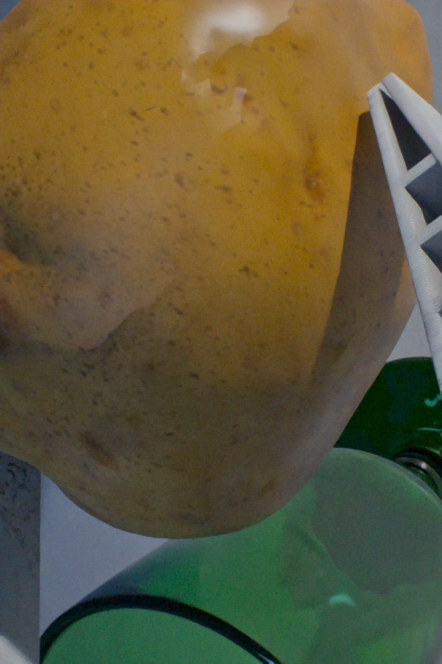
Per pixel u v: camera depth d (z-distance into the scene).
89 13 0.125
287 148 0.121
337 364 0.132
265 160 0.119
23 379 0.128
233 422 0.128
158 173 0.117
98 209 0.118
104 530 0.391
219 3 0.121
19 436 0.137
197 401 0.125
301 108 0.122
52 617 0.419
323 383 0.132
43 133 0.121
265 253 0.120
